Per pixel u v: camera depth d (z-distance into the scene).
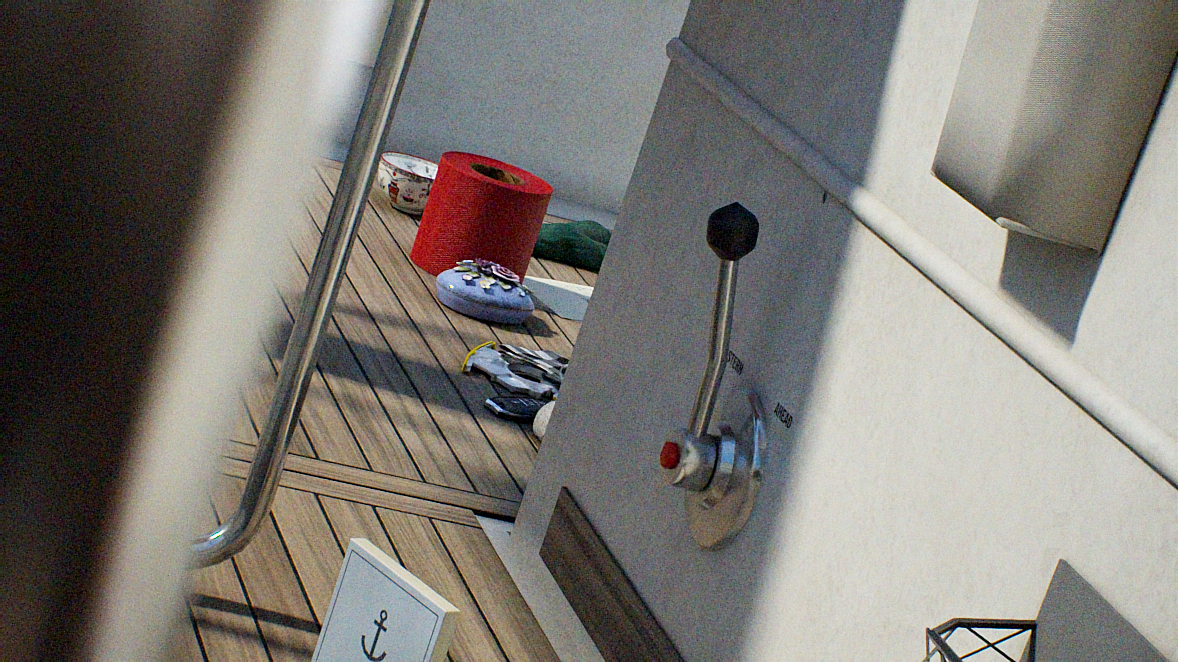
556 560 2.394
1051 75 1.654
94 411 0.064
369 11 3.738
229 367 0.070
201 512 0.073
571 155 3.889
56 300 0.062
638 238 2.394
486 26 3.797
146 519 0.068
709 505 2.099
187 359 0.067
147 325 0.065
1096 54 1.650
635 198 2.422
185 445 0.068
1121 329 1.647
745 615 2.034
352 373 2.818
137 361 0.065
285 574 2.247
